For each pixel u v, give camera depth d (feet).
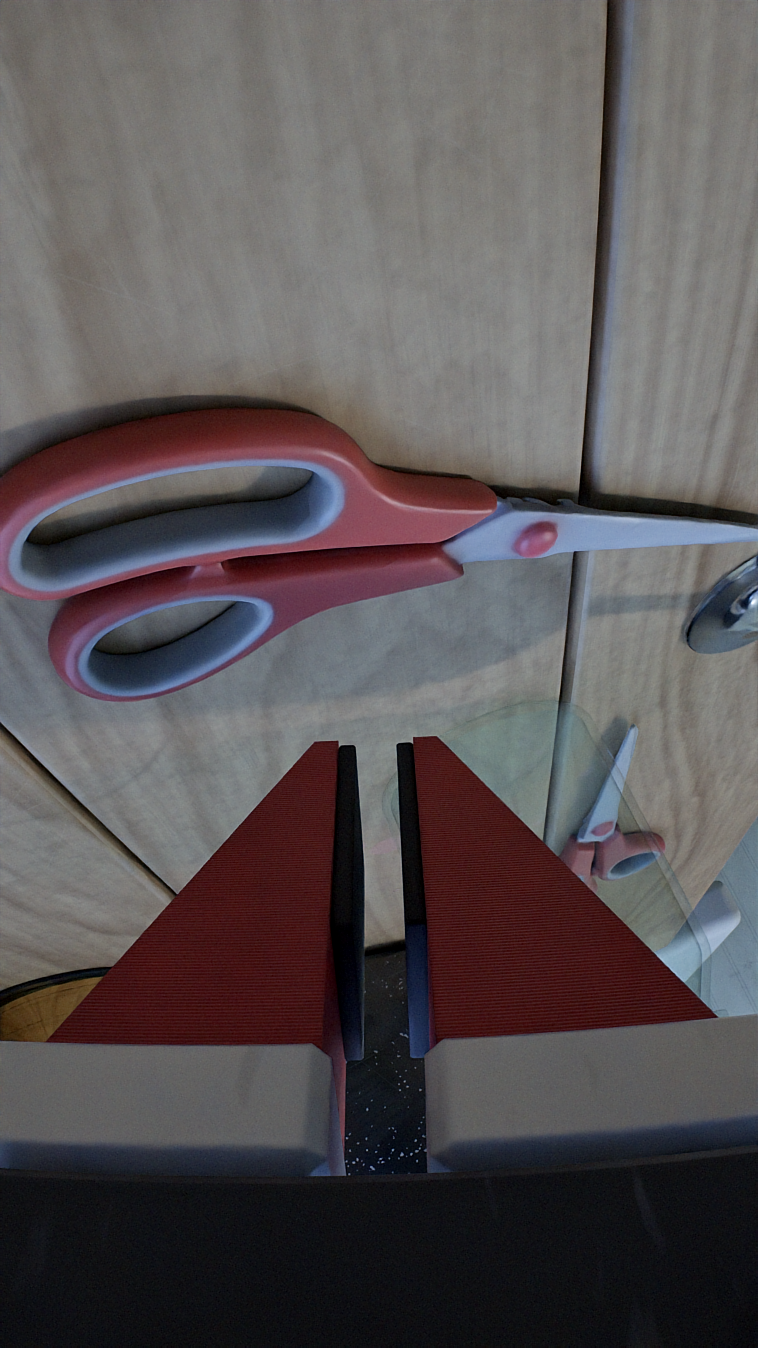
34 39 0.336
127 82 0.366
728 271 0.580
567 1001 0.246
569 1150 0.194
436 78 0.410
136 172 0.403
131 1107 0.208
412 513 0.628
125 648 0.700
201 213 0.433
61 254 0.425
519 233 0.506
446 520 0.647
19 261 0.419
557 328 0.578
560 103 0.441
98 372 0.491
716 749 1.384
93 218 0.415
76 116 0.370
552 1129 0.197
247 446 0.527
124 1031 0.244
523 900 0.285
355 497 0.594
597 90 0.441
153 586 0.607
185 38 0.358
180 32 0.355
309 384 0.551
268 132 0.408
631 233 0.529
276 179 0.431
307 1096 0.210
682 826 1.683
